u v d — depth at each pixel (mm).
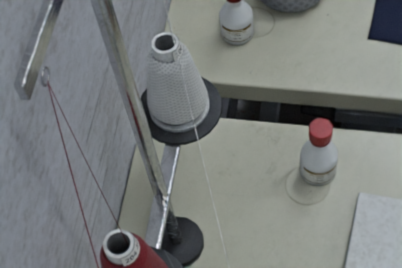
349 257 827
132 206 905
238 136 940
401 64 973
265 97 994
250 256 860
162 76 732
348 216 874
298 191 896
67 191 718
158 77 735
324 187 895
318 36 1006
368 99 959
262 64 991
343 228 867
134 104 617
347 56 986
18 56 576
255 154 926
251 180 908
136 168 930
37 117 627
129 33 878
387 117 1027
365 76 968
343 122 1151
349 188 892
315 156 853
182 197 905
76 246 758
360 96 957
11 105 572
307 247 859
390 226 841
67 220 725
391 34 993
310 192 894
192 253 855
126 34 867
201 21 1036
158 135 798
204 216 890
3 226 576
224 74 988
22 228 615
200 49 1012
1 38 542
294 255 856
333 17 1020
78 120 731
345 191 890
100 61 782
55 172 681
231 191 903
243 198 898
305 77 975
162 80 736
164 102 761
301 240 864
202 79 829
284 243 864
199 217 890
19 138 594
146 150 678
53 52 648
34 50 405
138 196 911
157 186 737
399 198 879
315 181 885
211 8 1046
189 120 784
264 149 928
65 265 729
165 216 757
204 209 895
